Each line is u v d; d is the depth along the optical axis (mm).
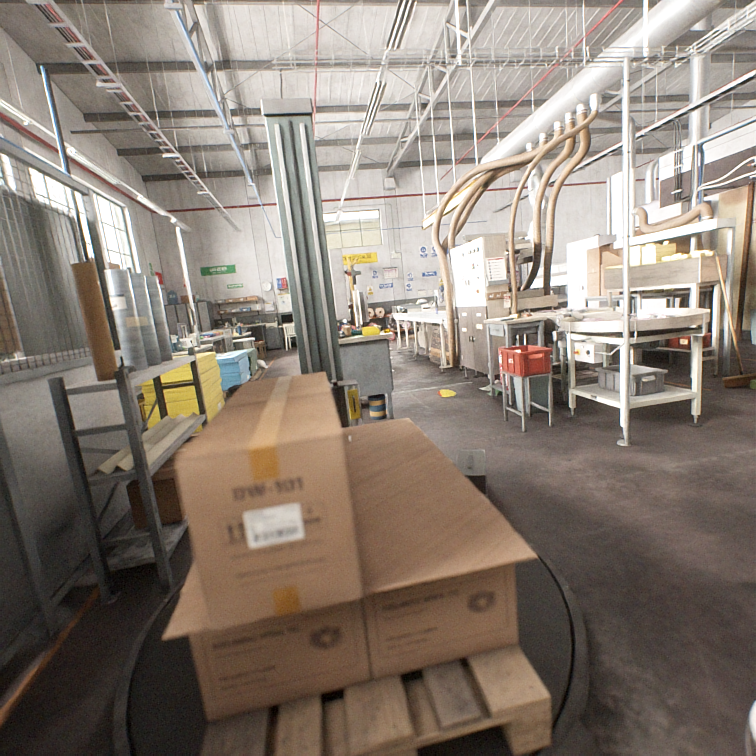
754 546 1676
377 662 1016
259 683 969
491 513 1078
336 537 785
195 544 740
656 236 4632
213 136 10570
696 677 1164
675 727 1042
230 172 12527
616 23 8366
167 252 12726
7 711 1291
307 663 982
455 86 9769
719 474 2287
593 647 1294
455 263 5254
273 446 737
